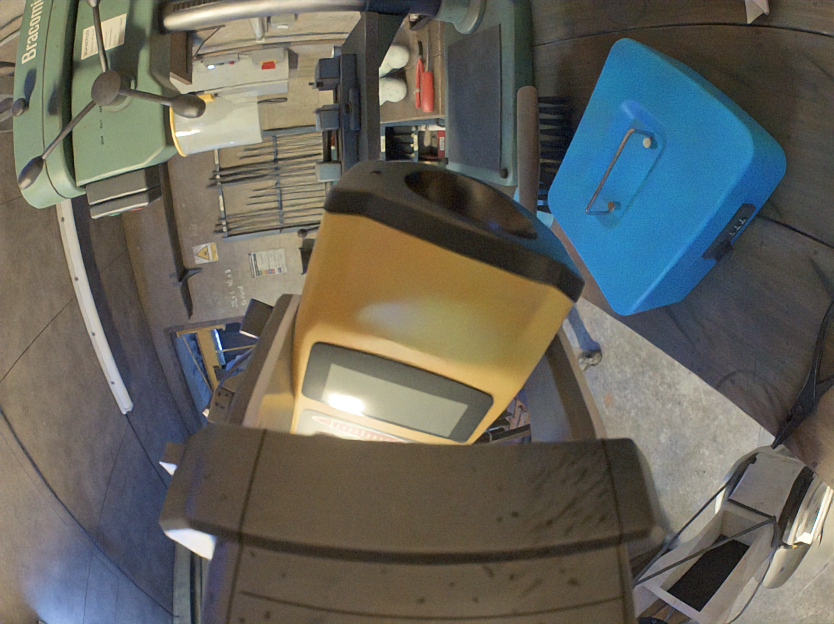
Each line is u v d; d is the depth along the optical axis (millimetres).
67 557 940
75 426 1427
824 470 152
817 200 157
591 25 333
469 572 56
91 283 1869
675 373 1206
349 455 69
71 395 1459
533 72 463
